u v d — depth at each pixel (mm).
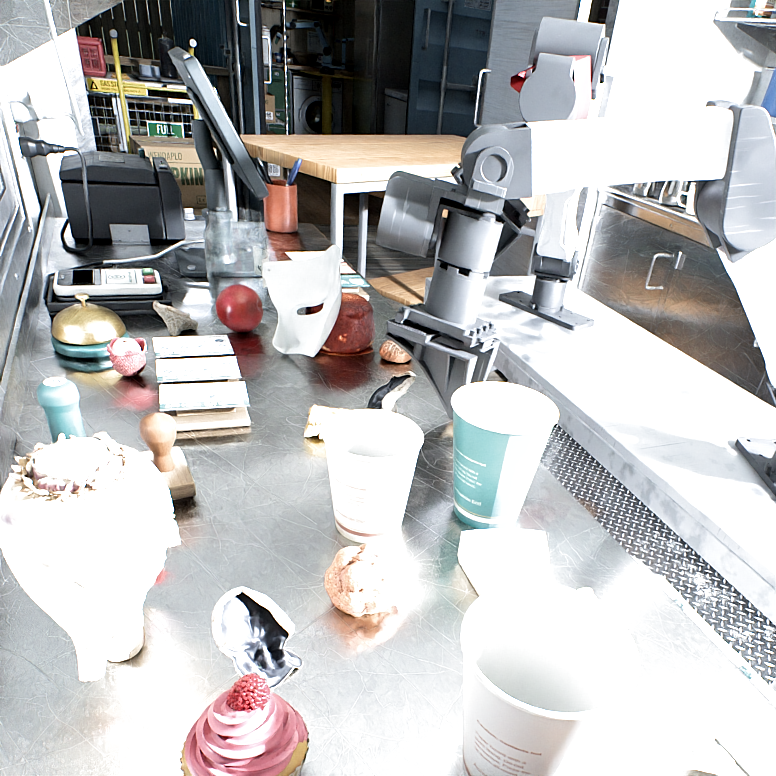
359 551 469
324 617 467
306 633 453
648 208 2171
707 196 649
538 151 586
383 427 549
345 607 458
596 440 931
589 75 676
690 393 1043
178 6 6446
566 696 381
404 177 613
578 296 1409
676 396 1027
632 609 512
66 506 321
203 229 1266
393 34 6378
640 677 455
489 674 382
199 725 331
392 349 837
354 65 6937
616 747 406
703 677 462
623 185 2420
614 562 558
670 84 2283
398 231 629
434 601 494
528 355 1097
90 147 1736
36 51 1469
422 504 596
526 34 2550
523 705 289
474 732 335
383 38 6364
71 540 320
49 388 548
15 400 628
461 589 508
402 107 6247
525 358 1084
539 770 325
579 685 371
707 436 923
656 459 851
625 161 599
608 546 576
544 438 524
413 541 550
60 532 318
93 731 374
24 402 662
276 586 488
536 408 566
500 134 578
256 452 635
